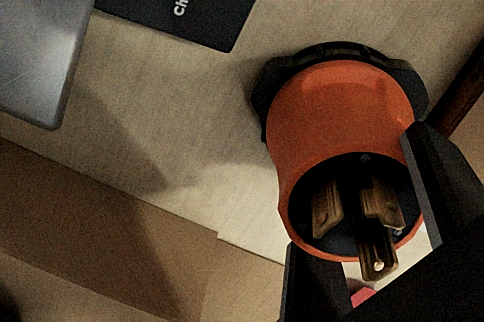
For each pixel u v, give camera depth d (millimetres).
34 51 147
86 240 199
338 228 143
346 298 146
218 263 255
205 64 187
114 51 187
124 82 195
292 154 141
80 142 216
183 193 229
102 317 188
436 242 89
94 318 190
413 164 114
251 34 178
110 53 188
